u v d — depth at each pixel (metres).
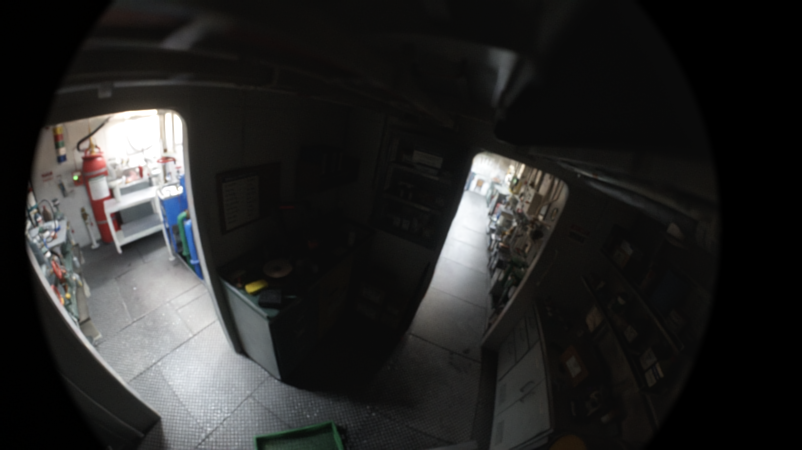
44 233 0.801
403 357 2.061
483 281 3.519
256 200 1.431
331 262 1.733
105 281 1.653
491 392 1.754
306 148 1.630
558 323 1.513
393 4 0.323
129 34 0.093
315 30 0.185
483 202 8.433
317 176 1.639
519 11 0.240
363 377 1.796
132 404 0.718
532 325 1.638
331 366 1.835
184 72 0.304
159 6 0.063
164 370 1.253
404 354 2.095
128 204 2.055
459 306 2.883
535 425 0.902
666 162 0.170
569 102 0.128
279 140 1.438
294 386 1.578
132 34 0.096
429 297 2.961
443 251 4.199
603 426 0.656
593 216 1.385
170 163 3.112
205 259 1.194
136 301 1.674
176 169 3.177
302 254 1.769
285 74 0.542
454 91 1.085
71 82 0.148
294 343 1.521
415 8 0.312
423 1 0.244
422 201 1.801
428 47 0.345
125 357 1.143
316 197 2.114
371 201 2.280
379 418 1.470
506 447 1.006
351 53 0.252
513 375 1.526
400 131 1.587
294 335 1.484
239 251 1.448
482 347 2.280
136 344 1.302
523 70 0.214
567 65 0.102
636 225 1.164
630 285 0.884
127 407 0.678
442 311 2.752
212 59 0.343
